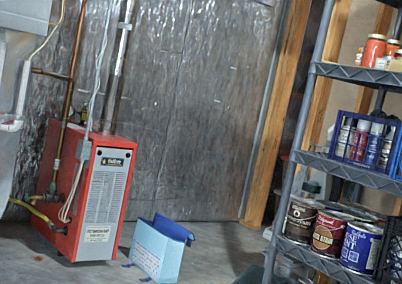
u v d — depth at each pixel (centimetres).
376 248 238.1
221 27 439.6
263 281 278.6
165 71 417.7
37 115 367.2
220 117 458.0
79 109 383.8
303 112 268.0
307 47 499.9
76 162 317.6
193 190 458.1
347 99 347.0
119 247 366.4
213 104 451.3
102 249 321.4
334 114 353.9
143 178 426.6
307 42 498.6
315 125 356.6
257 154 496.2
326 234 253.0
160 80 416.9
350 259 240.8
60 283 292.3
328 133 326.6
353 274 237.0
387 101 324.5
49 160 348.0
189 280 332.9
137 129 414.1
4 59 256.0
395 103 320.3
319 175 328.7
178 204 451.8
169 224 338.6
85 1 344.4
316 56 264.8
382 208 320.7
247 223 486.8
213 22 433.9
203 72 438.5
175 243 319.5
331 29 350.8
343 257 244.3
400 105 317.7
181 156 443.0
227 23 441.9
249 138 482.0
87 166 305.5
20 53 259.7
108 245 323.2
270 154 474.3
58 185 334.0
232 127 467.8
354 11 349.2
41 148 373.7
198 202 464.0
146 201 432.6
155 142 425.9
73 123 351.8
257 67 470.4
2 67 251.5
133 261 342.6
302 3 459.3
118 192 331.4
